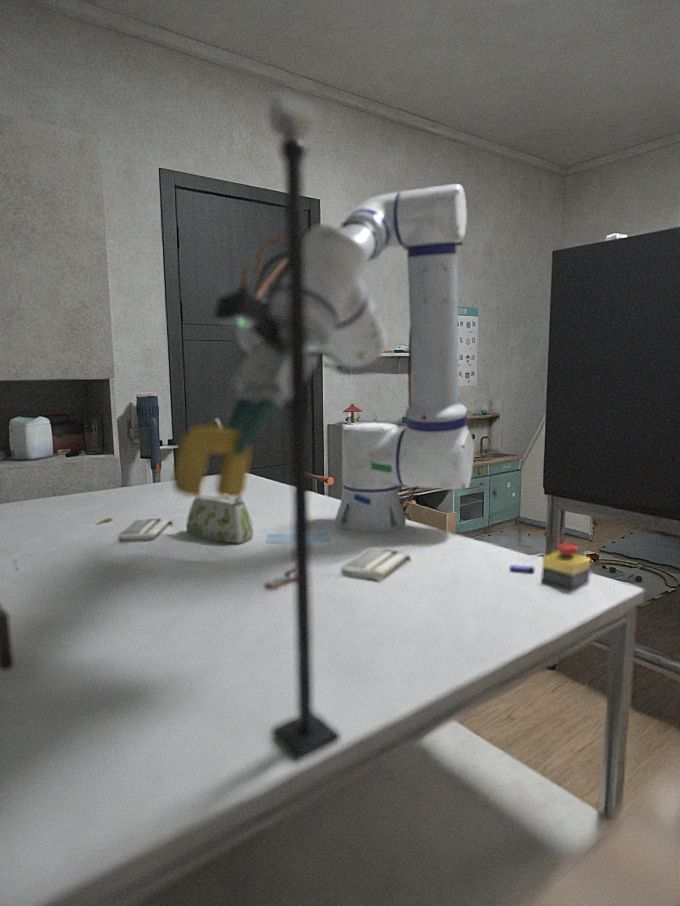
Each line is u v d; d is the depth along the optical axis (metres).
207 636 0.962
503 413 4.435
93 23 2.463
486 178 4.038
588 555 3.346
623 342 1.846
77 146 2.081
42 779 0.631
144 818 0.575
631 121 3.655
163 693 0.795
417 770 1.352
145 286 2.719
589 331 1.937
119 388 2.698
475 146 3.900
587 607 1.059
